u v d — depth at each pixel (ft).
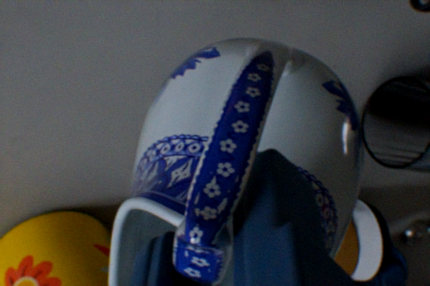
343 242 1.571
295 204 0.409
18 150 1.201
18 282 1.191
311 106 0.582
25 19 1.059
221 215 0.379
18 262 1.220
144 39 1.184
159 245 0.471
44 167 1.250
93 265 1.210
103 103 1.225
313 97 0.587
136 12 1.144
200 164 0.405
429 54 1.572
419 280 2.257
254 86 0.449
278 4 1.276
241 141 0.414
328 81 0.607
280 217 0.374
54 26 1.090
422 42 1.534
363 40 1.441
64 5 1.076
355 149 0.616
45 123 1.193
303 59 0.611
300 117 0.575
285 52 0.527
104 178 1.335
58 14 1.080
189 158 0.557
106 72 1.188
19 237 1.259
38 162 1.237
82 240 1.257
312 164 0.569
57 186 1.292
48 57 1.118
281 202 0.394
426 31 1.518
